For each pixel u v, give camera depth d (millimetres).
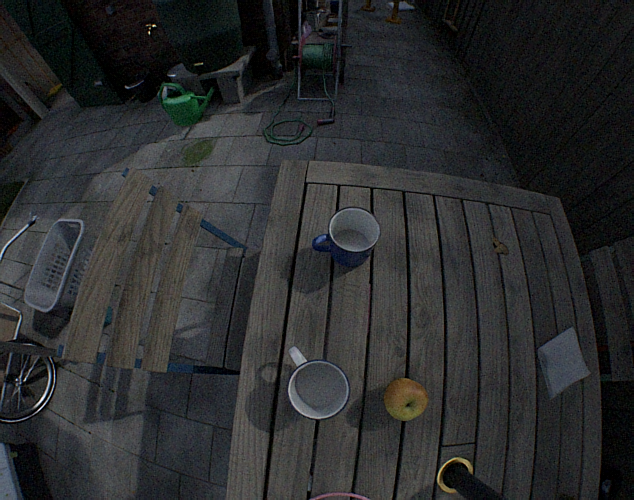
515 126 1392
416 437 344
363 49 2266
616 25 474
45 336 1105
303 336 424
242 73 1769
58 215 1501
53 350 910
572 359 358
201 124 1775
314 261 480
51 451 814
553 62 916
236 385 1038
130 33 1553
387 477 318
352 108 1774
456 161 1538
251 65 1996
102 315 382
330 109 1771
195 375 1054
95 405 961
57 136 2021
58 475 759
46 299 1075
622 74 532
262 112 1786
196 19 1144
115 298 1213
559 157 1017
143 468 844
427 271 464
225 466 877
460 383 376
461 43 2013
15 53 1849
